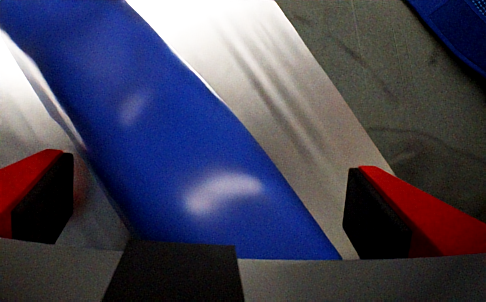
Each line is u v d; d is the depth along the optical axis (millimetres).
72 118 95
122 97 91
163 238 79
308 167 153
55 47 105
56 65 102
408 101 257
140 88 91
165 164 82
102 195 143
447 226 74
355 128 157
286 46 159
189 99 88
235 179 81
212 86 154
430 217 78
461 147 250
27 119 145
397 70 261
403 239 76
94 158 88
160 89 90
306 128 155
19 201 80
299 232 81
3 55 147
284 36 159
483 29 256
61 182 98
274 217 80
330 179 153
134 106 89
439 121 254
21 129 144
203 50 155
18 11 123
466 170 247
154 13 155
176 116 86
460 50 256
